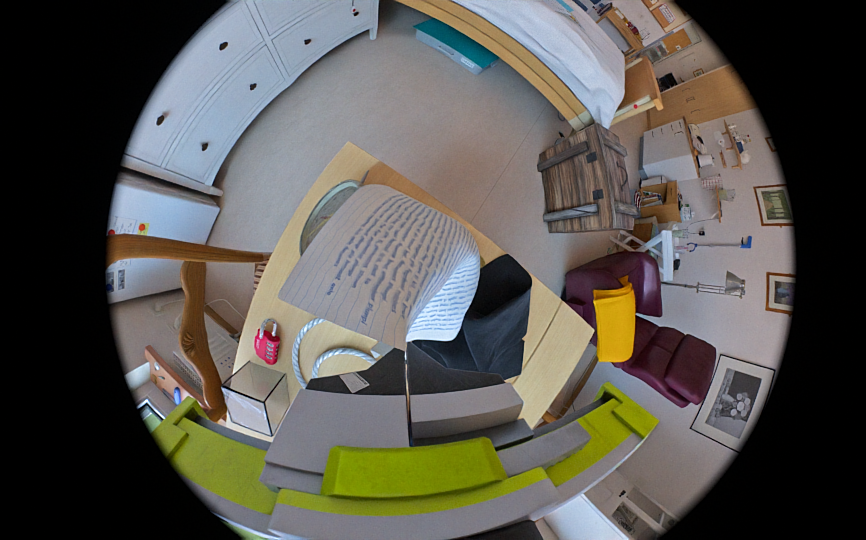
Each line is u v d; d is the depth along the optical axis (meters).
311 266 0.111
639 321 0.982
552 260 1.298
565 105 0.864
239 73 0.296
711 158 0.851
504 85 1.104
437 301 0.250
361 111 0.844
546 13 0.408
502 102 1.106
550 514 0.467
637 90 0.586
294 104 0.704
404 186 0.262
